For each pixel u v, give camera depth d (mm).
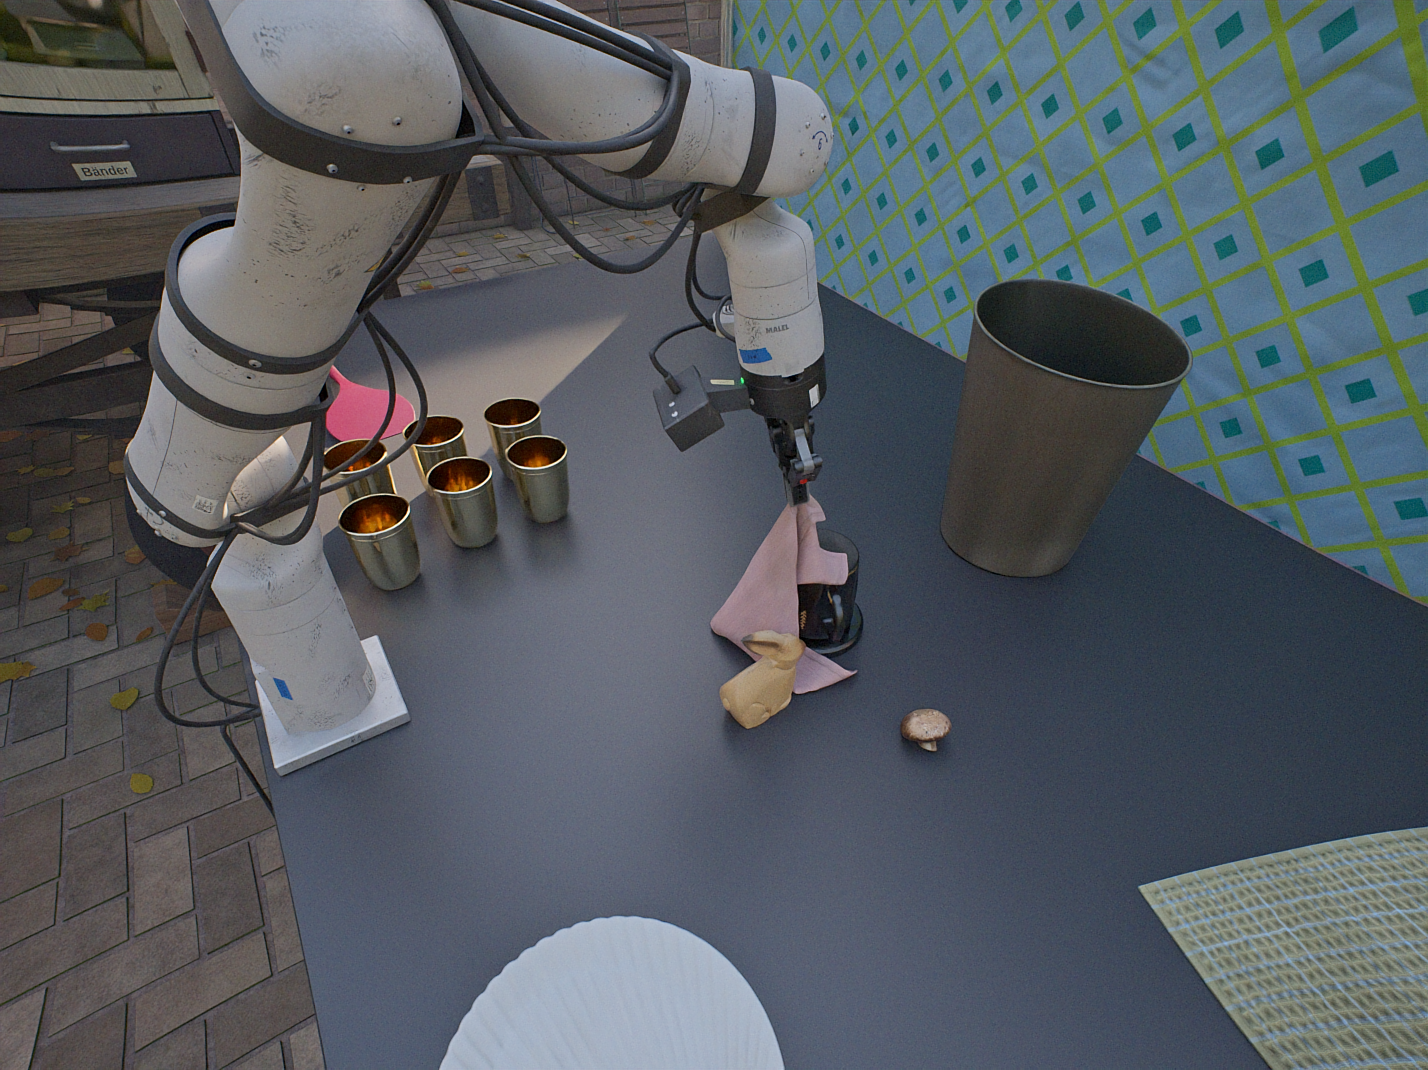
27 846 1630
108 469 2621
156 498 590
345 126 309
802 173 539
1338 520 1005
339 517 929
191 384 466
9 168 1489
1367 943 668
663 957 637
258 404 478
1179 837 734
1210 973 644
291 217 347
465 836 733
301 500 645
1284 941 665
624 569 1010
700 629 929
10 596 2173
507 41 396
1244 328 1021
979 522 969
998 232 1287
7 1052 1377
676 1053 595
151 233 1495
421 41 306
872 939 663
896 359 1448
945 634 924
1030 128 1180
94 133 1510
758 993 632
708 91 471
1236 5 930
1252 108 942
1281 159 933
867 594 975
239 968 1443
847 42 1429
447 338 1509
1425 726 833
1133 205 1089
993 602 965
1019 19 1141
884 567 1013
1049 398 812
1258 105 936
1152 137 1040
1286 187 937
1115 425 805
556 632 926
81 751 1798
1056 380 795
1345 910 686
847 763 790
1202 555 1032
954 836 733
